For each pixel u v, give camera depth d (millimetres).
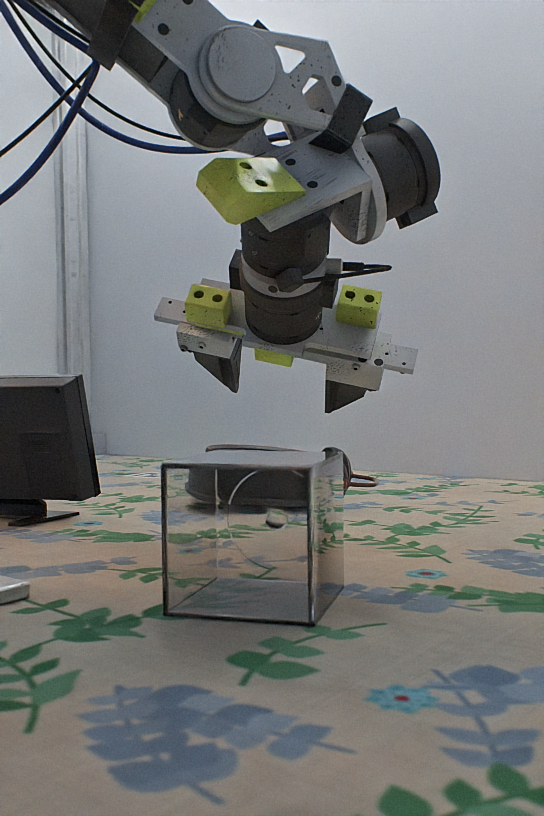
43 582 471
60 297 1401
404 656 335
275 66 471
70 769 239
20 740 259
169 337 1295
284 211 478
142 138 1318
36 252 1374
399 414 1040
